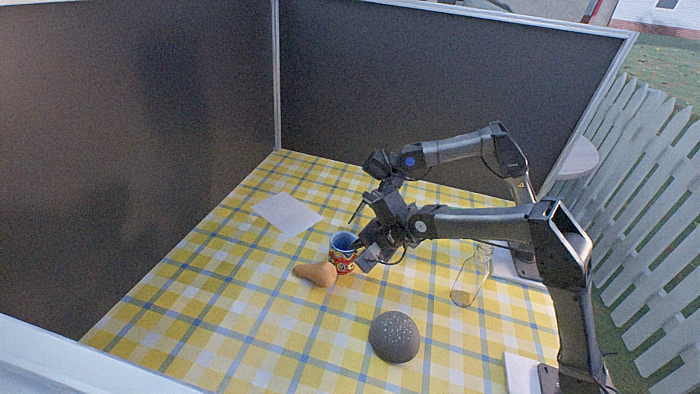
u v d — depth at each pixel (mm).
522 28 976
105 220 677
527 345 785
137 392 63
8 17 447
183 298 792
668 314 1403
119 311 747
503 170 814
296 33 1161
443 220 624
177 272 852
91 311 697
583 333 531
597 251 1937
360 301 838
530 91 1064
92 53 569
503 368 729
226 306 786
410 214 716
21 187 512
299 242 988
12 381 66
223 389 638
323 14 1102
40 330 71
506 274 946
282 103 1329
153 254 842
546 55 998
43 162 534
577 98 1039
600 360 557
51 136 537
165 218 854
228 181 1119
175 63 759
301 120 1349
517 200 876
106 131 631
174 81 770
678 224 1450
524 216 519
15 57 465
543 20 937
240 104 1076
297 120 1354
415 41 1073
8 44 454
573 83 1019
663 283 1466
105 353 69
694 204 1395
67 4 513
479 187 1301
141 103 694
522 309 870
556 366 749
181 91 800
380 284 889
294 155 1416
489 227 566
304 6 1104
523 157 786
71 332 662
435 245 1040
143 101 698
